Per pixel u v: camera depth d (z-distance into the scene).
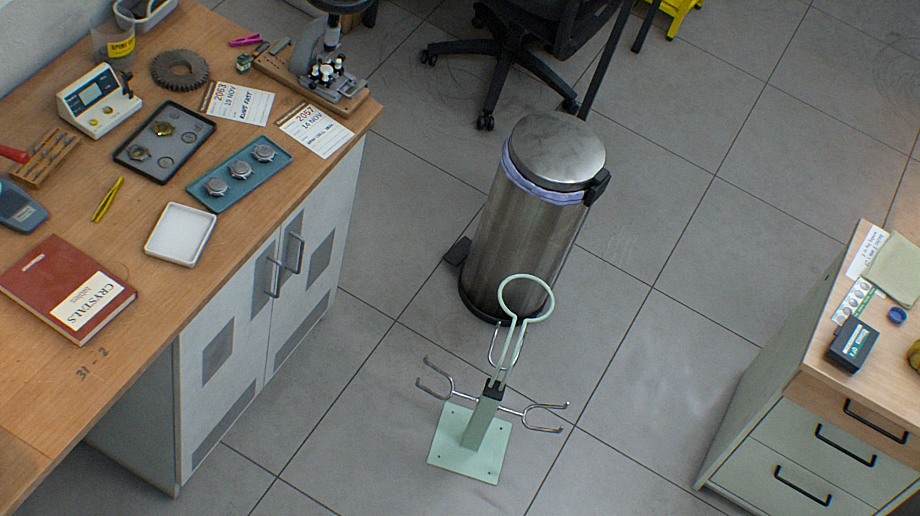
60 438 1.829
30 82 2.283
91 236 2.084
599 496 2.948
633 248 3.512
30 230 2.049
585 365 3.198
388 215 3.386
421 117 3.671
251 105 2.370
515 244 2.918
